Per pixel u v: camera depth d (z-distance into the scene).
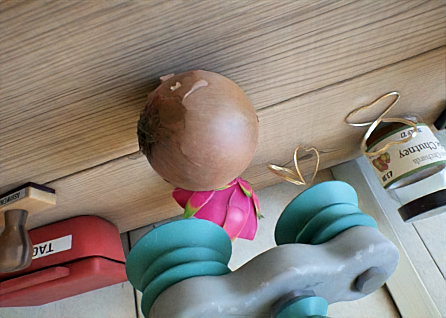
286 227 0.091
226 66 0.186
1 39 0.136
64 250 0.307
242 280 0.069
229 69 0.189
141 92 0.188
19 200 0.241
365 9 0.173
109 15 0.138
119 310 0.384
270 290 0.066
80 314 0.393
